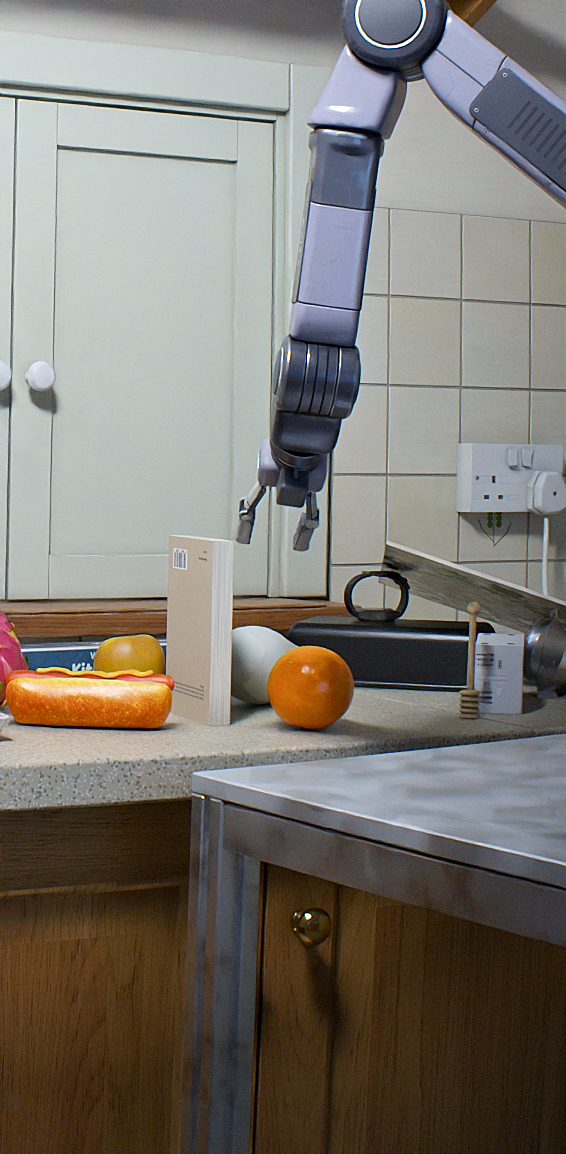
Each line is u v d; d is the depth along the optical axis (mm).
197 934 1471
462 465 2441
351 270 1496
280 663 1744
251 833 1423
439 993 1733
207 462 2335
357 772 1490
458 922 1744
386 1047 1708
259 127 2378
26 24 2262
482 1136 1746
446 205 2476
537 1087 1773
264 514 2353
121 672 1752
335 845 1338
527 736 1735
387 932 1714
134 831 1620
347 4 1491
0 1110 1561
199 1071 1465
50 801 1551
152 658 1887
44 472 2244
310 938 1645
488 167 2506
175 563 1858
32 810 1586
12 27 2255
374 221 2423
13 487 2228
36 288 2253
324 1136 1679
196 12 2350
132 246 2312
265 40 2385
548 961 1783
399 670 2051
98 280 2292
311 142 1516
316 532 2358
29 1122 1570
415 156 2462
